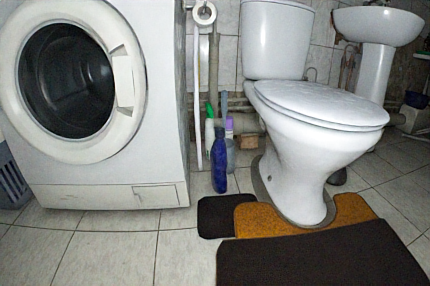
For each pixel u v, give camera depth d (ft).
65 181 1.384
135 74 1.165
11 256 0.822
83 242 1.279
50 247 1.095
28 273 0.789
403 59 4.222
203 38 2.802
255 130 3.272
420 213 1.880
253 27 2.352
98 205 1.605
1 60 0.733
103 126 1.299
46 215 1.383
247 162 2.958
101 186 1.535
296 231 1.764
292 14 2.304
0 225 1.007
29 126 1.018
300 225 1.854
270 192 2.248
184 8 1.640
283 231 1.763
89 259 1.151
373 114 1.215
